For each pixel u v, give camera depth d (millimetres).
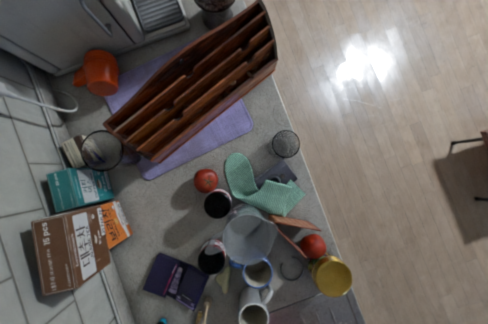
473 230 1494
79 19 500
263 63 624
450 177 1502
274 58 586
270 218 613
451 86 1515
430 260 1490
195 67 480
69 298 487
